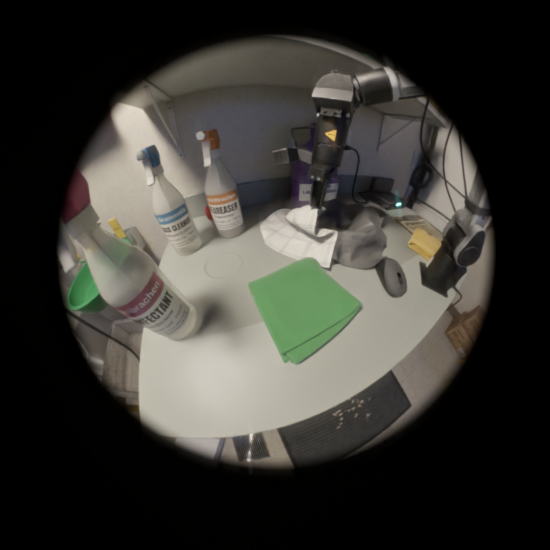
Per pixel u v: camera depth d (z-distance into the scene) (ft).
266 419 0.377
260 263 1.039
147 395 0.367
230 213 1.110
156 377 0.452
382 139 1.560
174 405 0.370
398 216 1.556
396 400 1.642
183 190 1.403
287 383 0.497
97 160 0.712
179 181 1.320
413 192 2.476
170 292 0.536
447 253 0.615
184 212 0.941
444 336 2.339
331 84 0.395
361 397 1.927
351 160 1.750
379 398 1.803
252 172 1.542
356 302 0.674
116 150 0.780
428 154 1.926
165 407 0.350
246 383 0.498
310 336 0.595
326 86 0.411
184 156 1.158
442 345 2.182
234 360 0.576
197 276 0.960
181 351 0.582
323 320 0.649
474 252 0.418
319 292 0.776
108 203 1.060
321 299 0.743
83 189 0.200
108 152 0.740
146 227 1.486
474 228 0.388
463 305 2.306
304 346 0.578
